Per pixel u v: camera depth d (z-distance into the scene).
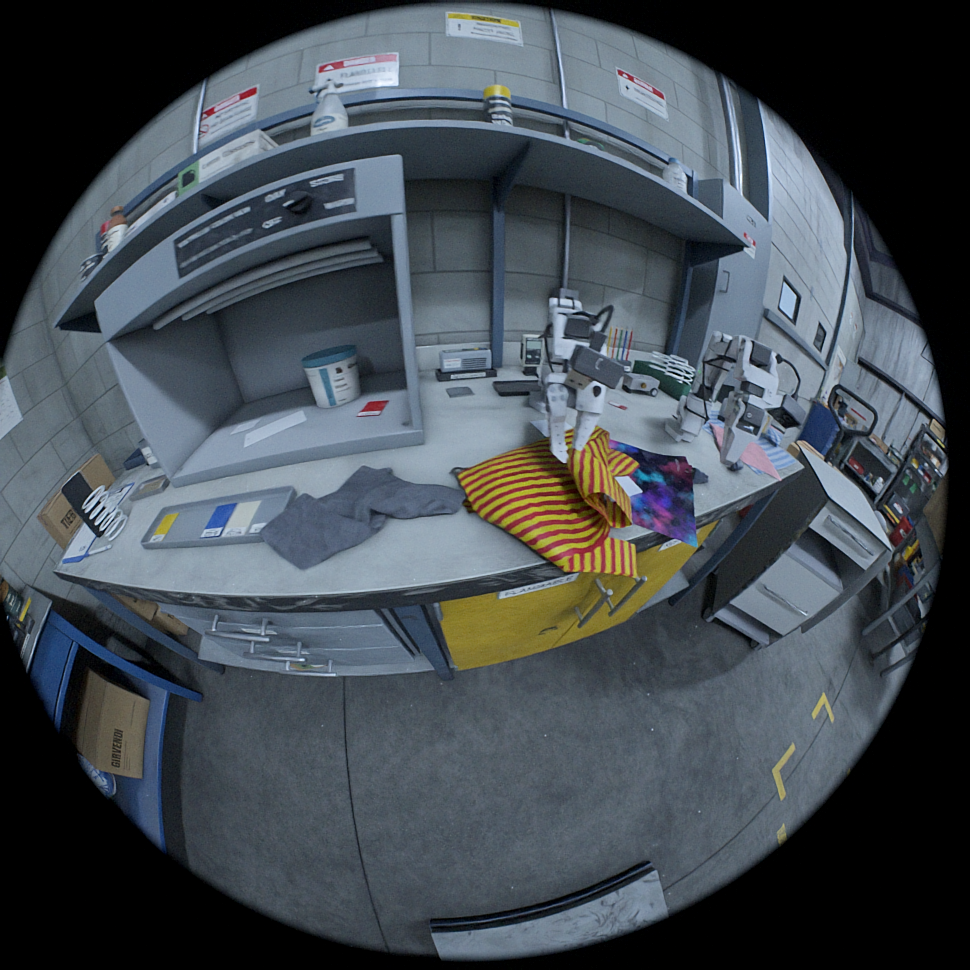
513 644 0.609
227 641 0.411
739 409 0.205
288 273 0.355
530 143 0.244
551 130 0.329
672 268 0.666
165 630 0.722
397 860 0.259
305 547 0.275
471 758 0.609
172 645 0.498
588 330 0.244
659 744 0.528
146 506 0.330
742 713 0.475
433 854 0.295
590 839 0.291
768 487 0.351
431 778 0.545
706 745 0.444
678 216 0.392
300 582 0.249
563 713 0.718
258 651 0.458
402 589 0.252
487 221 0.557
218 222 0.145
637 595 0.603
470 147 0.278
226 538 0.269
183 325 0.348
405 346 0.345
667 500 0.333
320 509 0.311
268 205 0.162
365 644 0.449
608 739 0.603
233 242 0.176
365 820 0.379
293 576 0.254
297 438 0.440
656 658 0.818
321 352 0.519
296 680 0.782
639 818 0.306
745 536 0.861
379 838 0.327
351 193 0.188
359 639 0.426
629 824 0.299
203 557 0.257
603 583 0.453
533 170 0.367
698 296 0.677
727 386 0.998
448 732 0.689
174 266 0.152
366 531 0.286
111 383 0.432
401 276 0.280
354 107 0.210
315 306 0.560
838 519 0.306
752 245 0.420
